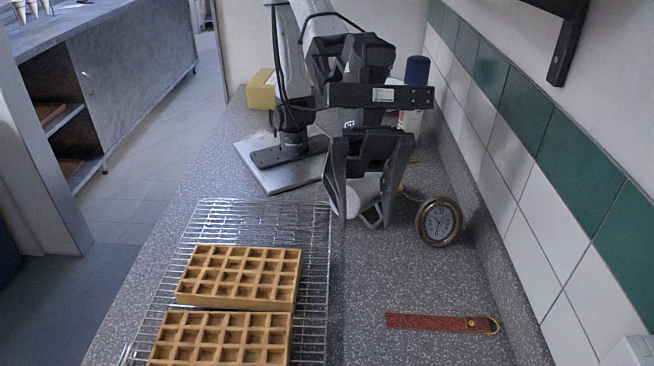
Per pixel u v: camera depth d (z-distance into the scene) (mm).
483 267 614
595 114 363
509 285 516
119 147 2654
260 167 806
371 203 676
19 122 1349
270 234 669
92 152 2281
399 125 923
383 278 594
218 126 996
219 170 829
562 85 419
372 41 469
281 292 526
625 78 317
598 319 336
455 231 629
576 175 385
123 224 2000
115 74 2367
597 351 333
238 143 901
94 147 2258
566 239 400
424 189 788
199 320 486
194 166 840
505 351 493
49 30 1852
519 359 471
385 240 663
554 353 407
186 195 754
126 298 548
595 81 362
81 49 2000
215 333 470
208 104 3258
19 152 1428
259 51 1183
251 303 509
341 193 468
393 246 651
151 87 2874
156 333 504
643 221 287
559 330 401
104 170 2351
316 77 534
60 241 1744
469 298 565
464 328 520
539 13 471
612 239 325
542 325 438
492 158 614
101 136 2254
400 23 1122
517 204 524
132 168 2438
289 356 456
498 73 593
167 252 628
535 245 467
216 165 845
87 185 2277
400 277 596
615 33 328
